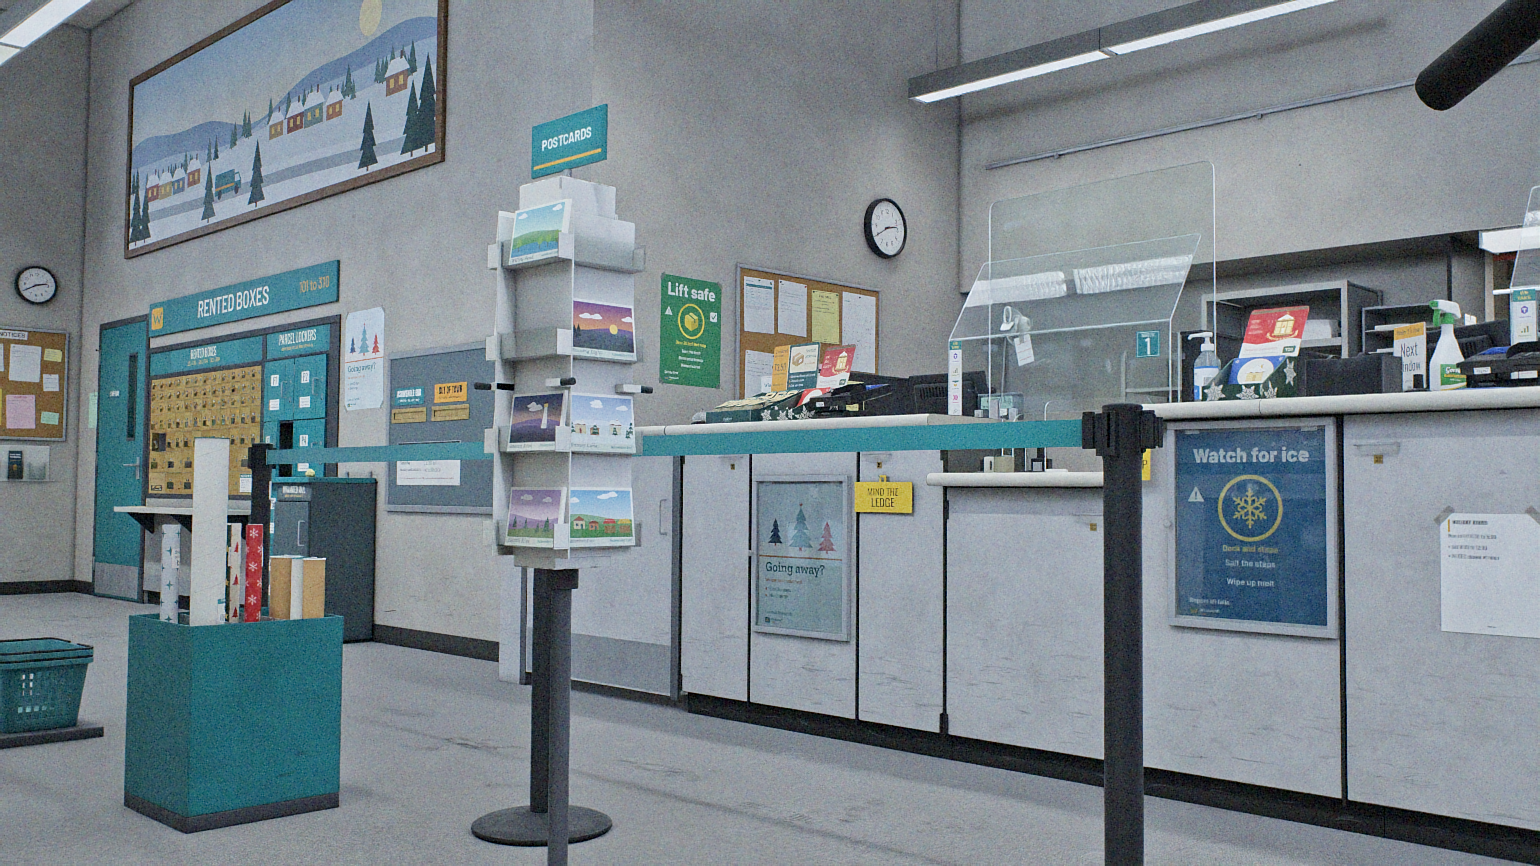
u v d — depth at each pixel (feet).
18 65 34.231
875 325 24.706
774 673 15.359
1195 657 11.768
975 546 13.461
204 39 30.039
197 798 10.619
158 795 10.945
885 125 25.121
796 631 15.046
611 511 7.737
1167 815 11.425
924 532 13.920
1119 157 24.251
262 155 27.863
